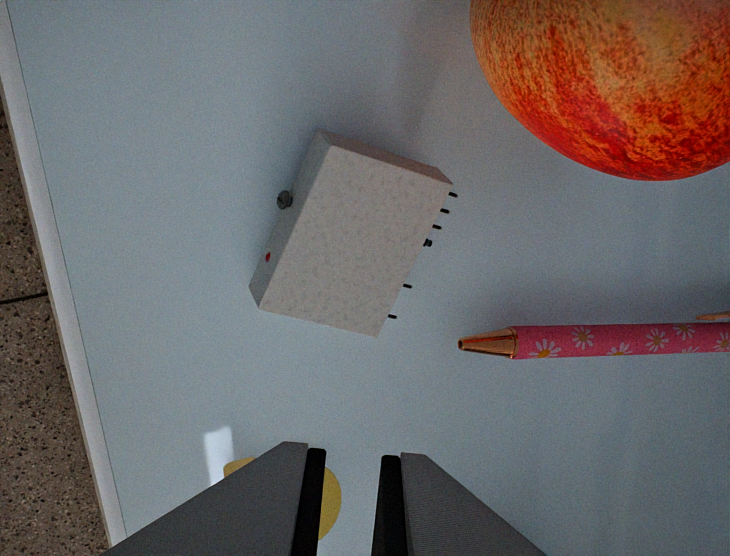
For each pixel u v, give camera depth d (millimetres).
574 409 327
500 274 287
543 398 319
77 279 241
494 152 266
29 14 208
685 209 300
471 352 298
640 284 309
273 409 282
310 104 240
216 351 266
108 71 219
